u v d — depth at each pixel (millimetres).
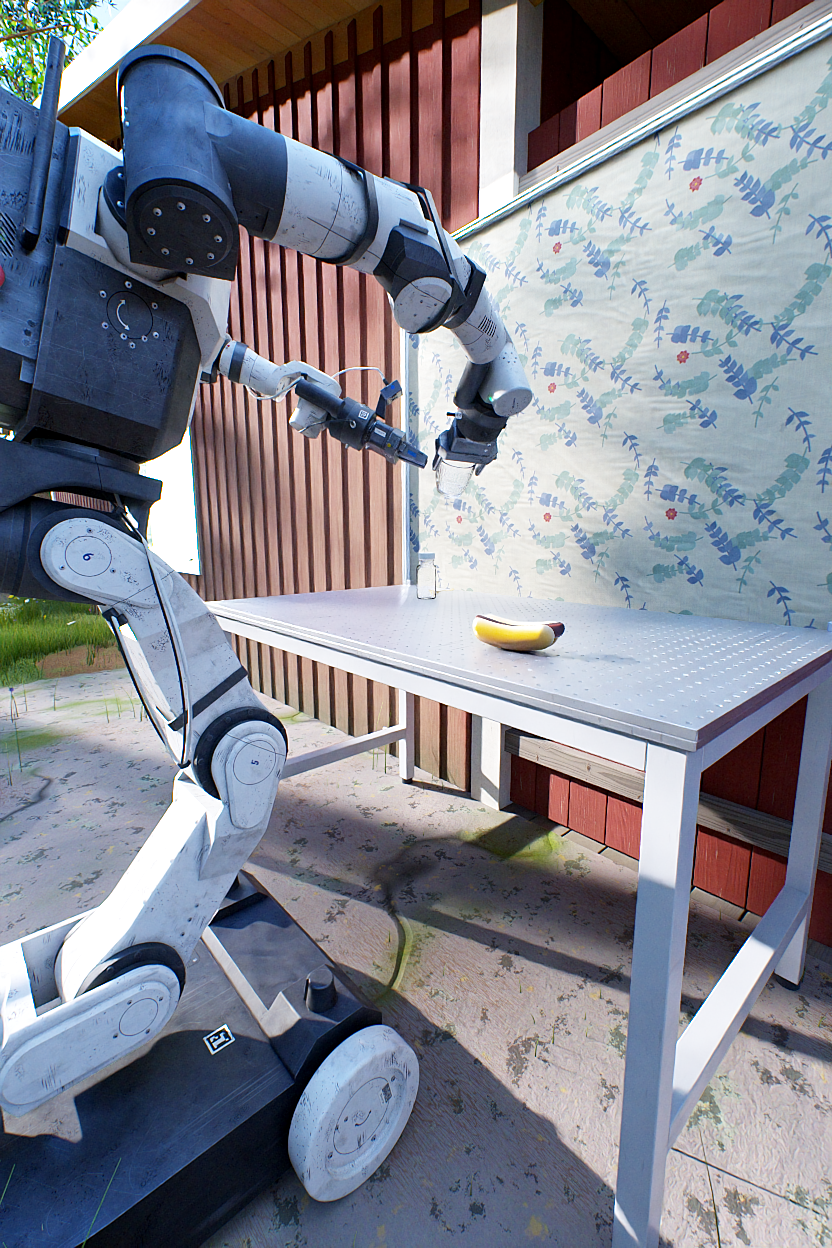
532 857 1512
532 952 1171
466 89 1573
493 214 1430
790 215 971
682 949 580
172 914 765
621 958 1153
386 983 1091
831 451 965
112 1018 681
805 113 940
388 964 1139
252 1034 798
